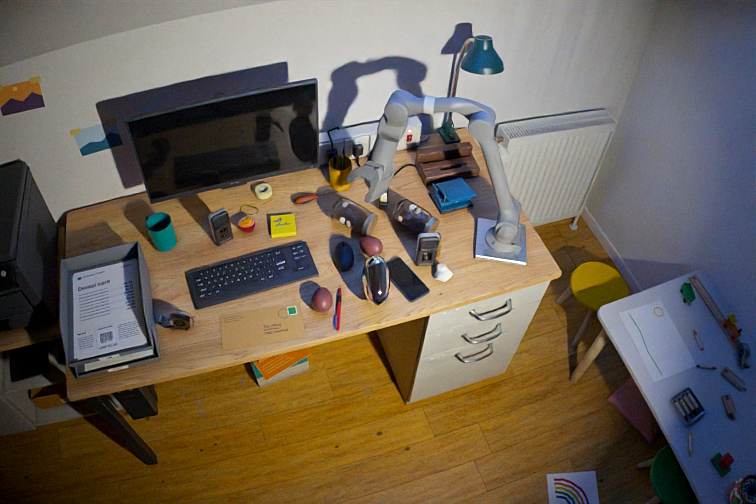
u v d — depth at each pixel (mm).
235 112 1497
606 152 2570
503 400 2213
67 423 2019
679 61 1936
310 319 1561
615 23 1956
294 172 1927
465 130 2116
